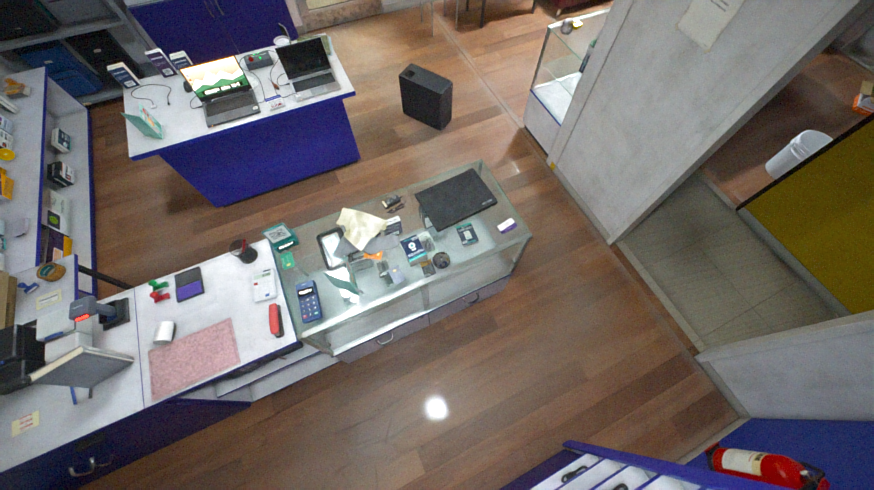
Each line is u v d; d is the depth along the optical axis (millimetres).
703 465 1879
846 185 2190
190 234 2673
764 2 1307
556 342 2371
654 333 2417
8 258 2017
